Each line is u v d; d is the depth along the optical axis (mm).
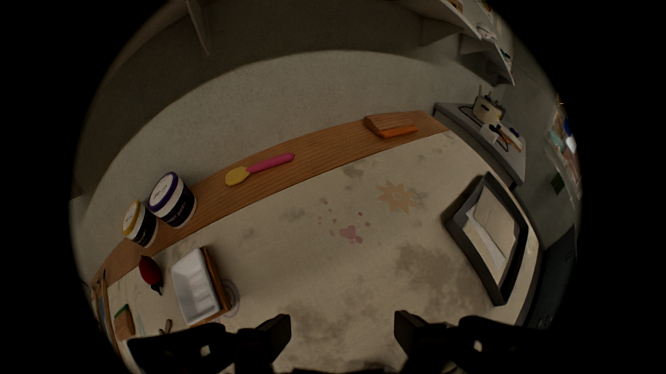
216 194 334
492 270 193
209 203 320
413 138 426
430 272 222
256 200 319
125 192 205
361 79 368
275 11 143
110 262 182
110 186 147
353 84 374
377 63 336
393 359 151
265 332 63
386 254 248
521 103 594
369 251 253
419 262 235
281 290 223
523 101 538
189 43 110
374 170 350
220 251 257
